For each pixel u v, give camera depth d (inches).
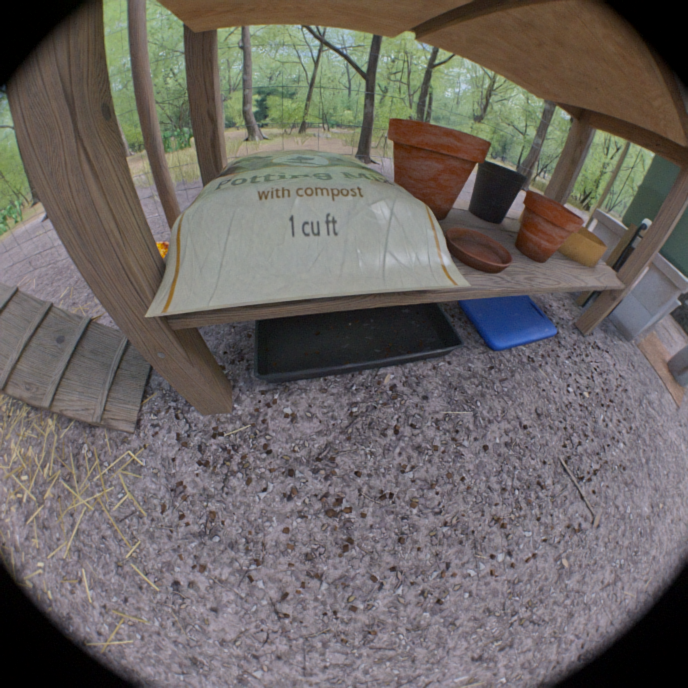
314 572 10.77
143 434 15.30
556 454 16.44
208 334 23.48
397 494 14.87
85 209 4.75
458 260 15.88
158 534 10.44
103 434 14.23
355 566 11.23
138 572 7.96
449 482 15.46
